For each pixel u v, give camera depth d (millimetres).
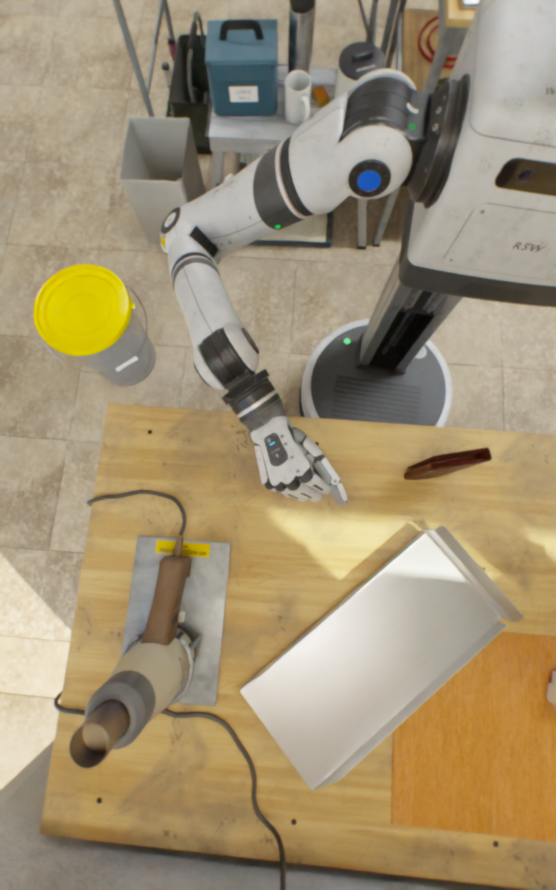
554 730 535
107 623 577
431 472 525
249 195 512
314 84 1236
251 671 560
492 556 581
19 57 1915
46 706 1389
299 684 553
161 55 1897
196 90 1812
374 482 604
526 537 584
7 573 1475
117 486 613
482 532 587
